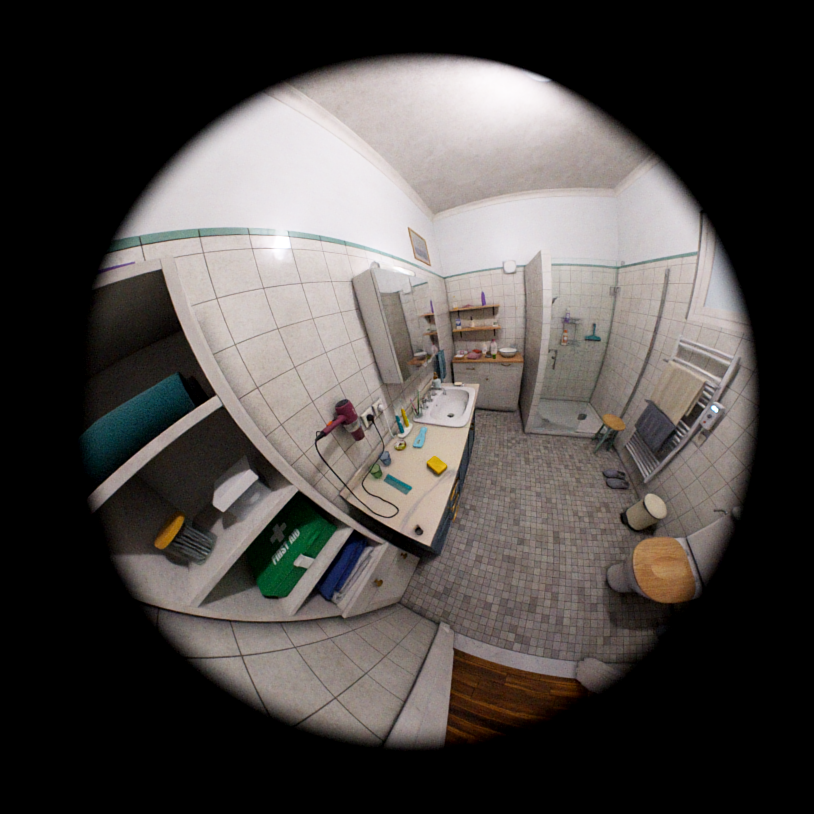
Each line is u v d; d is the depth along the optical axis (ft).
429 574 2.670
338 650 0.447
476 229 4.218
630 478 2.424
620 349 3.278
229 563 0.331
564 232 2.789
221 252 0.551
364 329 2.477
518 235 3.702
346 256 1.845
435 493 2.093
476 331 6.888
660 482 1.329
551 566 1.969
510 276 4.827
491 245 4.400
